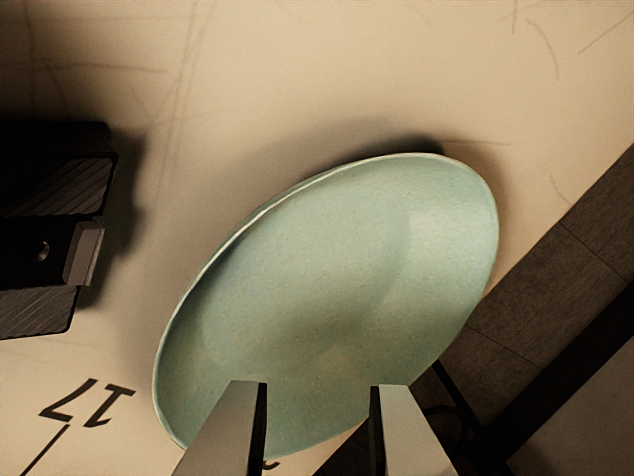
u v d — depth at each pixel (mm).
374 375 346
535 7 293
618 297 2585
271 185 283
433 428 2521
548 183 355
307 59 260
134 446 326
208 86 249
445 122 305
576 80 326
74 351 284
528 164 341
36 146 221
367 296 334
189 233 278
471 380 2465
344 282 322
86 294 272
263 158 275
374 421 235
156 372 273
